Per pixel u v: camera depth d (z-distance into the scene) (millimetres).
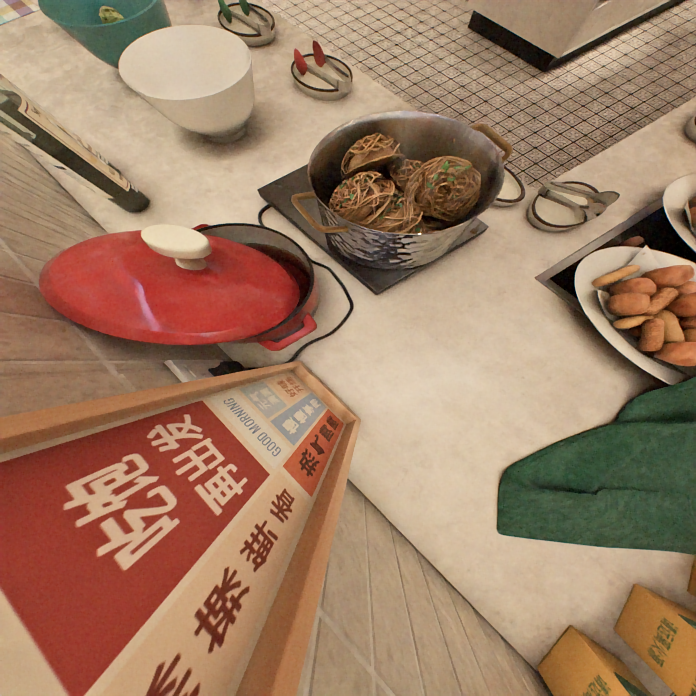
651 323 286
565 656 249
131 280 177
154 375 189
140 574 72
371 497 292
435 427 308
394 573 213
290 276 286
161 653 64
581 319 336
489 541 282
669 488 288
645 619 250
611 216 369
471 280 349
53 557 64
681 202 345
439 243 268
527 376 321
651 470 292
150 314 176
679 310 288
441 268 354
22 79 437
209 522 98
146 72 342
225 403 165
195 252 178
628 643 249
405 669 144
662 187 379
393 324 337
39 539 64
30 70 442
